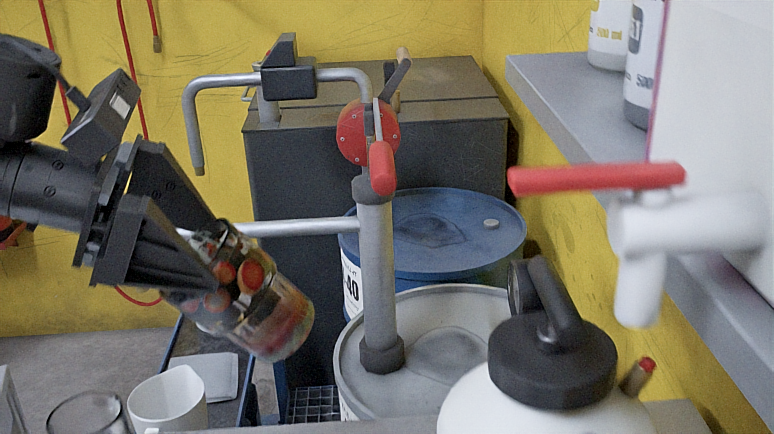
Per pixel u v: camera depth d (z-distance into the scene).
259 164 1.666
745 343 0.247
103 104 0.507
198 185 2.351
